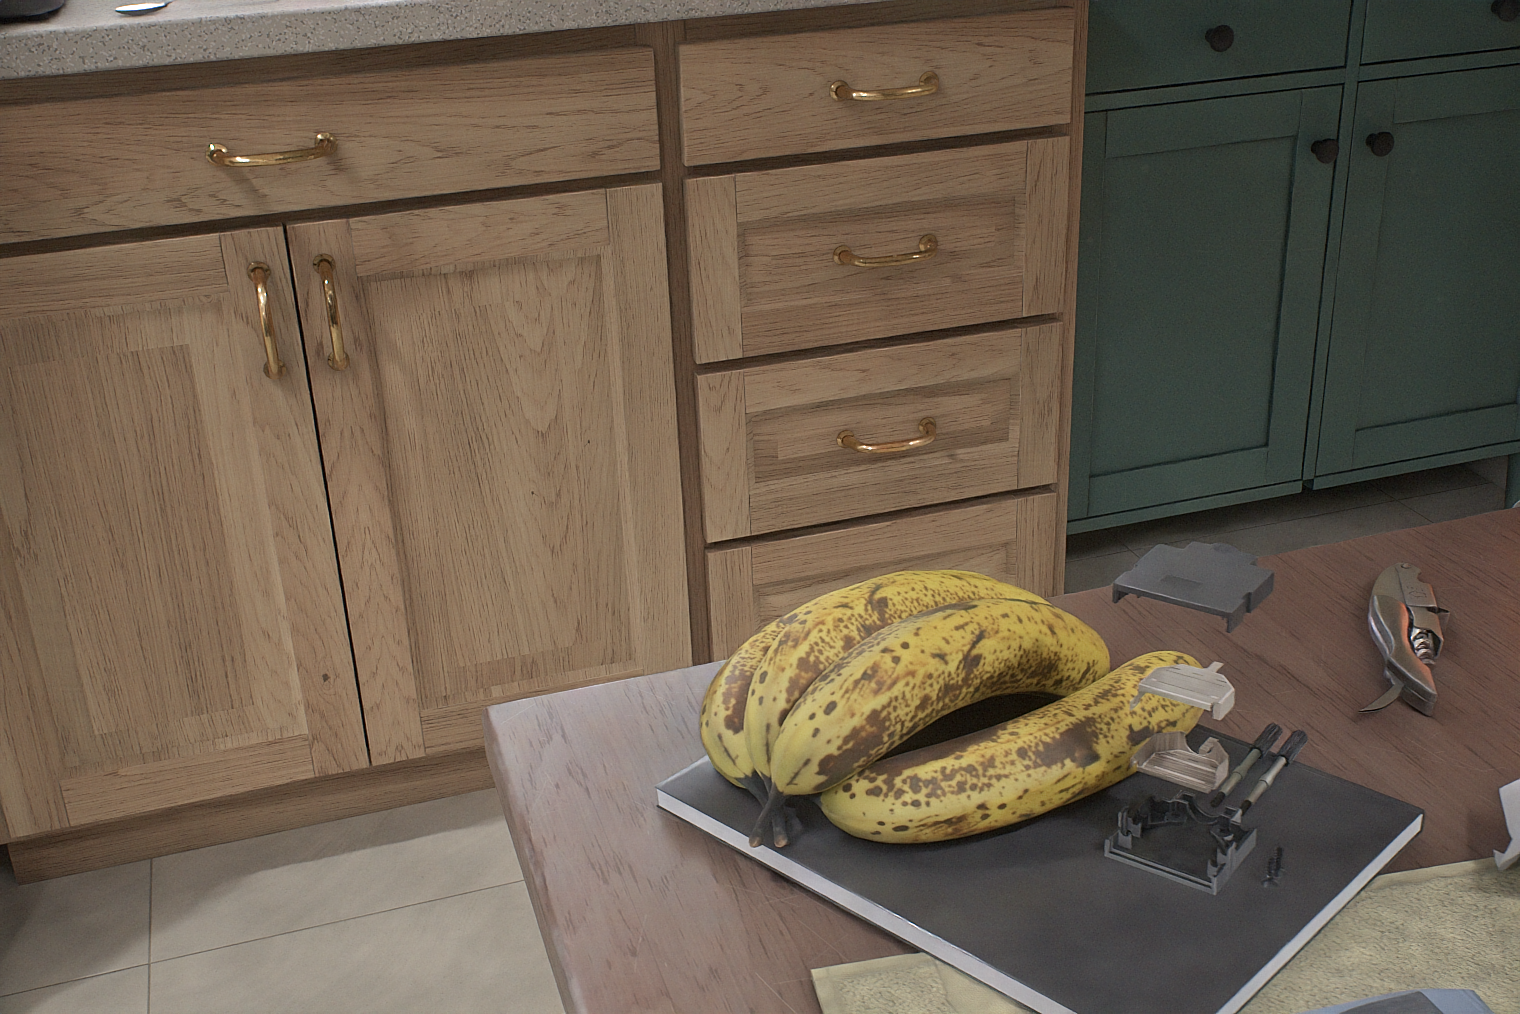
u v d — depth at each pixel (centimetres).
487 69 156.8
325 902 180.5
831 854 60.6
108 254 153.0
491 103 158.1
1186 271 214.8
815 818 62.7
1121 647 75.5
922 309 180.5
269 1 153.3
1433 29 211.2
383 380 166.2
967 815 58.9
